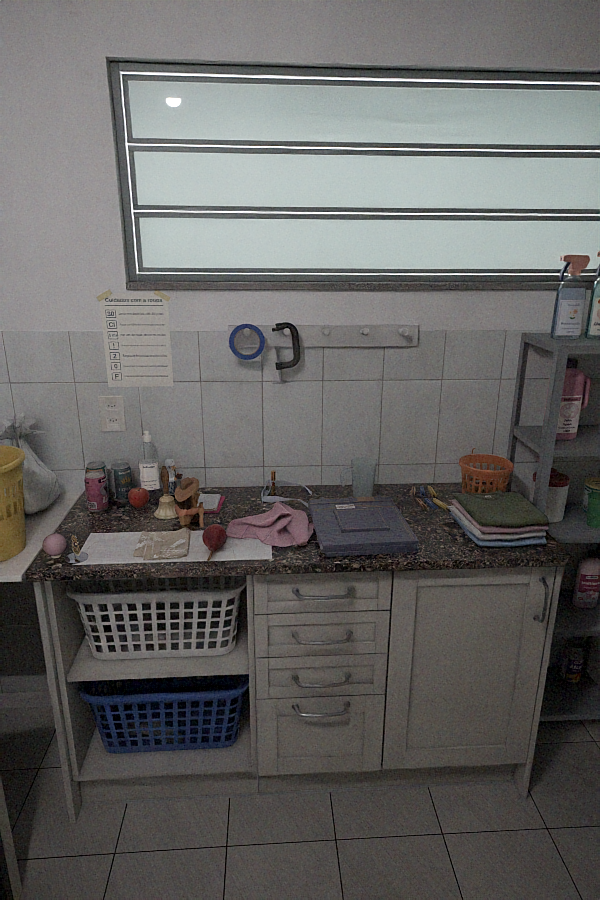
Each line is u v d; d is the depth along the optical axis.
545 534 1.724
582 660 2.307
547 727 2.294
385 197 1.917
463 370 2.053
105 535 1.763
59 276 1.873
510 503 1.827
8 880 1.620
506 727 1.905
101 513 1.912
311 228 1.931
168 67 1.749
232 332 1.891
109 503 1.985
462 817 1.932
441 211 1.936
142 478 1.988
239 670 1.798
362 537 1.686
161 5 1.667
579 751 2.188
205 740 1.999
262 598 1.687
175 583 2.219
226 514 1.910
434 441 2.129
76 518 1.876
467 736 1.907
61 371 1.964
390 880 1.741
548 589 1.696
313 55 1.729
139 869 1.768
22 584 2.202
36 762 2.127
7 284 1.871
